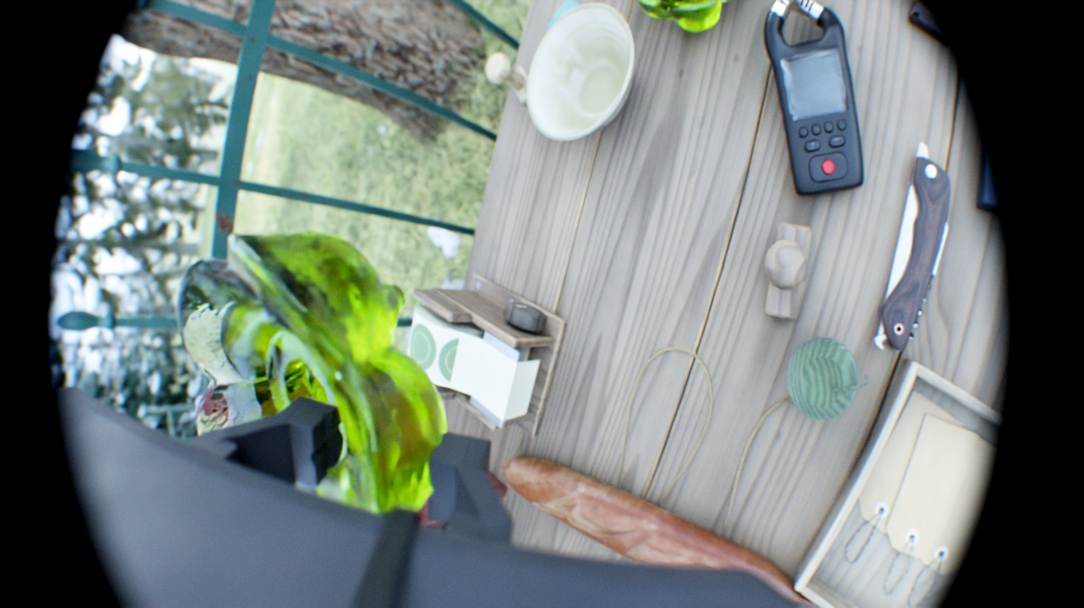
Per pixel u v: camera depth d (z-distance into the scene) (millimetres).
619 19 308
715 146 314
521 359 400
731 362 307
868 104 231
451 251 1849
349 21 1298
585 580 60
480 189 1700
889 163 225
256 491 64
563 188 417
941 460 195
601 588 58
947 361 200
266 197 4129
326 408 114
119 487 52
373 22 1358
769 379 287
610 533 343
